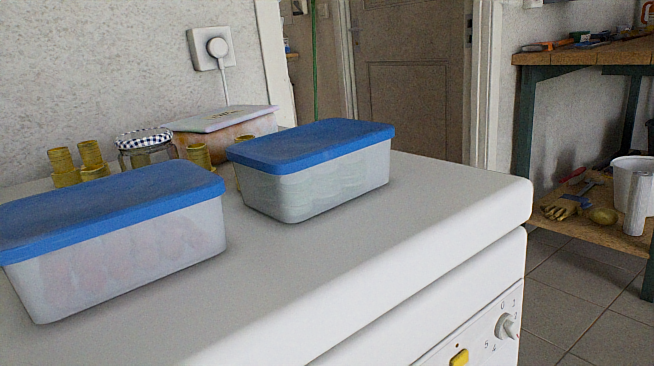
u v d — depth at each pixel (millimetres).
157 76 824
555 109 1910
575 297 1552
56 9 702
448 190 449
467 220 392
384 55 2252
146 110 826
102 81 768
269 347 272
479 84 1551
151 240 337
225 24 884
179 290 320
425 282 368
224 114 685
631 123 2388
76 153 768
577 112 2063
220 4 869
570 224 1691
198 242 357
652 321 1397
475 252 413
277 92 985
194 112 886
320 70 2647
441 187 459
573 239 1935
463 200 421
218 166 630
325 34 2501
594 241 1574
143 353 257
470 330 440
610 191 1942
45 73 712
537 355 1312
